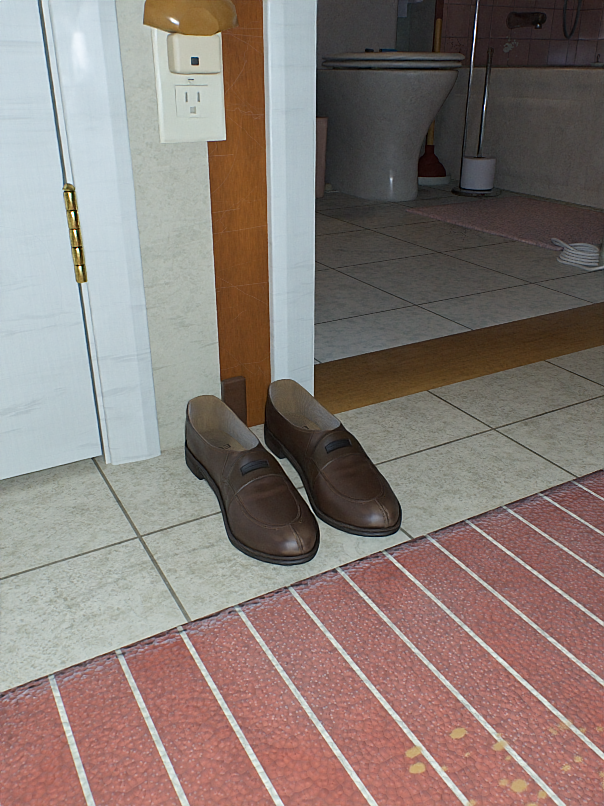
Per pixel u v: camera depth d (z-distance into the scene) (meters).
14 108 0.636
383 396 0.975
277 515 0.662
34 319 0.714
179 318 0.791
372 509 0.680
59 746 0.472
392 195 2.354
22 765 0.460
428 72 2.101
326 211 2.201
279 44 0.720
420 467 0.810
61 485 0.774
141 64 0.673
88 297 0.732
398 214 2.160
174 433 0.844
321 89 2.370
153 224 0.736
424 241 1.835
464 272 1.565
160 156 0.714
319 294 1.414
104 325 0.744
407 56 2.064
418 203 2.330
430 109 2.218
